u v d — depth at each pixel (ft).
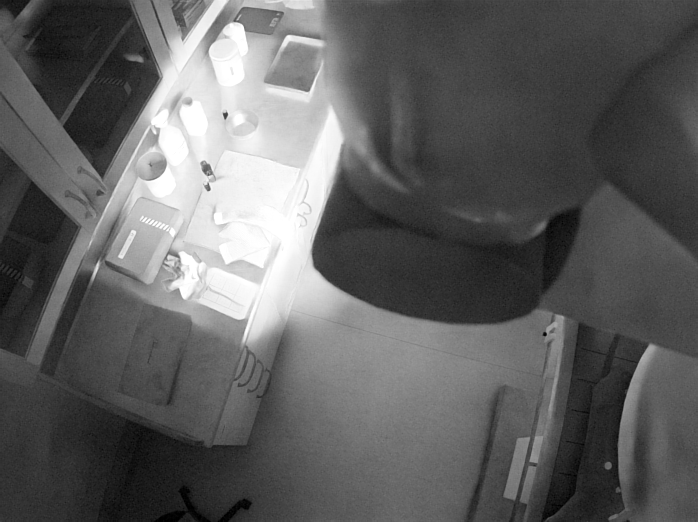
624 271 0.568
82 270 4.968
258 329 5.962
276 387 7.728
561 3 0.182
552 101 0.240
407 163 0.352
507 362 7.886
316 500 7.071
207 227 5.448
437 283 0.578
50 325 3.155
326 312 8.196
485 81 0.244
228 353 4.929
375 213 0.499
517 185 0.325
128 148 3.644
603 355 5.070
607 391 4.504
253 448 7.361
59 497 5.219
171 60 3.846
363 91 0.325
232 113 5.826
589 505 4.068
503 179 0.320
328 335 8.052
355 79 0.323
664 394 1.965
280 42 6.524
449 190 0.354
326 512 7.001
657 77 0.204
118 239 5.129
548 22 0.194
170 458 7.257
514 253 0.485
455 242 0.467
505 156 0.297
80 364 4.842
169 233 5.201
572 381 4.968
